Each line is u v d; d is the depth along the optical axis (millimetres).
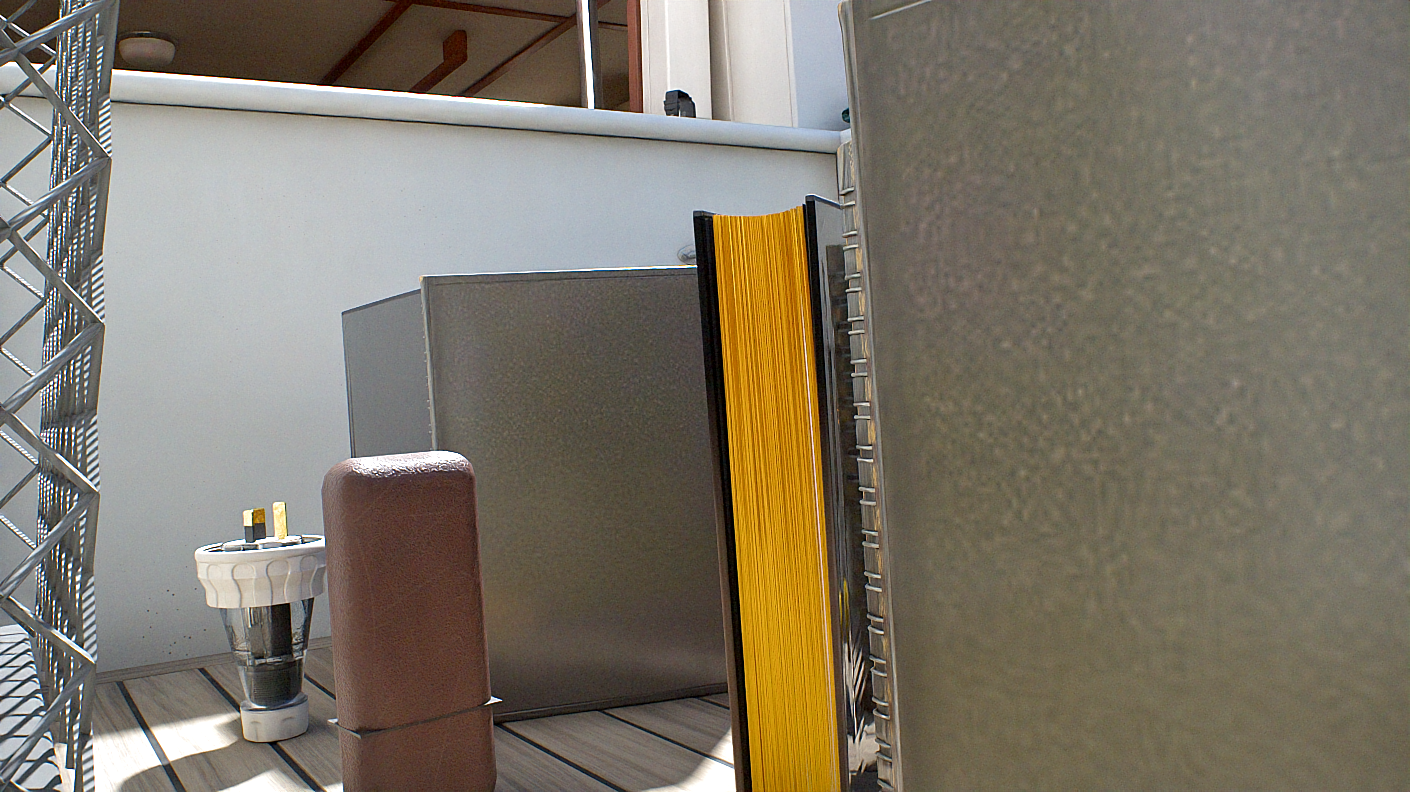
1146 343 173
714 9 1414
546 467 608
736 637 454
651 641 622
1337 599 155
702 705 611
